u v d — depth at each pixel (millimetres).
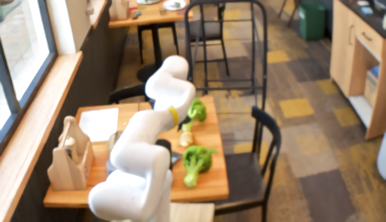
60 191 1642
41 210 1755
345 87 2526
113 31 4250
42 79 2331
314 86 2989
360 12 2152
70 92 2411
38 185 1757
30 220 1616
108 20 4014
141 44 4274
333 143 2226
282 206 1935
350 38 2360
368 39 1957
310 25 3751
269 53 3837
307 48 3684
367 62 2287
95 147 1895
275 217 1879
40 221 1725
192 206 1323
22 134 1844
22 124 1931
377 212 1441
